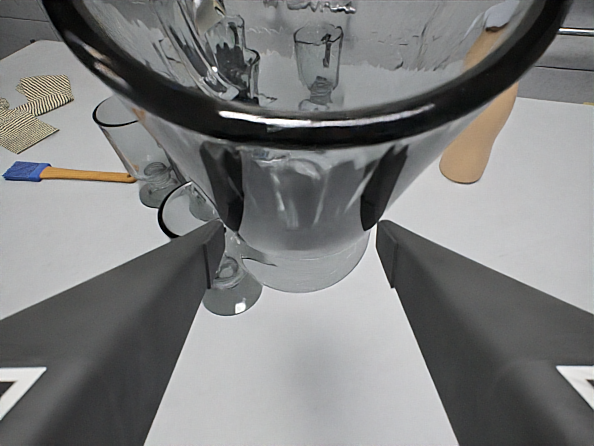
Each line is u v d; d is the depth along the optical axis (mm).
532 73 703
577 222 449
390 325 372
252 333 373
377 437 307
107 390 55
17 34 1039
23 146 609
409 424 312
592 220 450
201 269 106
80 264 443
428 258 92
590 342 57
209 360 357
